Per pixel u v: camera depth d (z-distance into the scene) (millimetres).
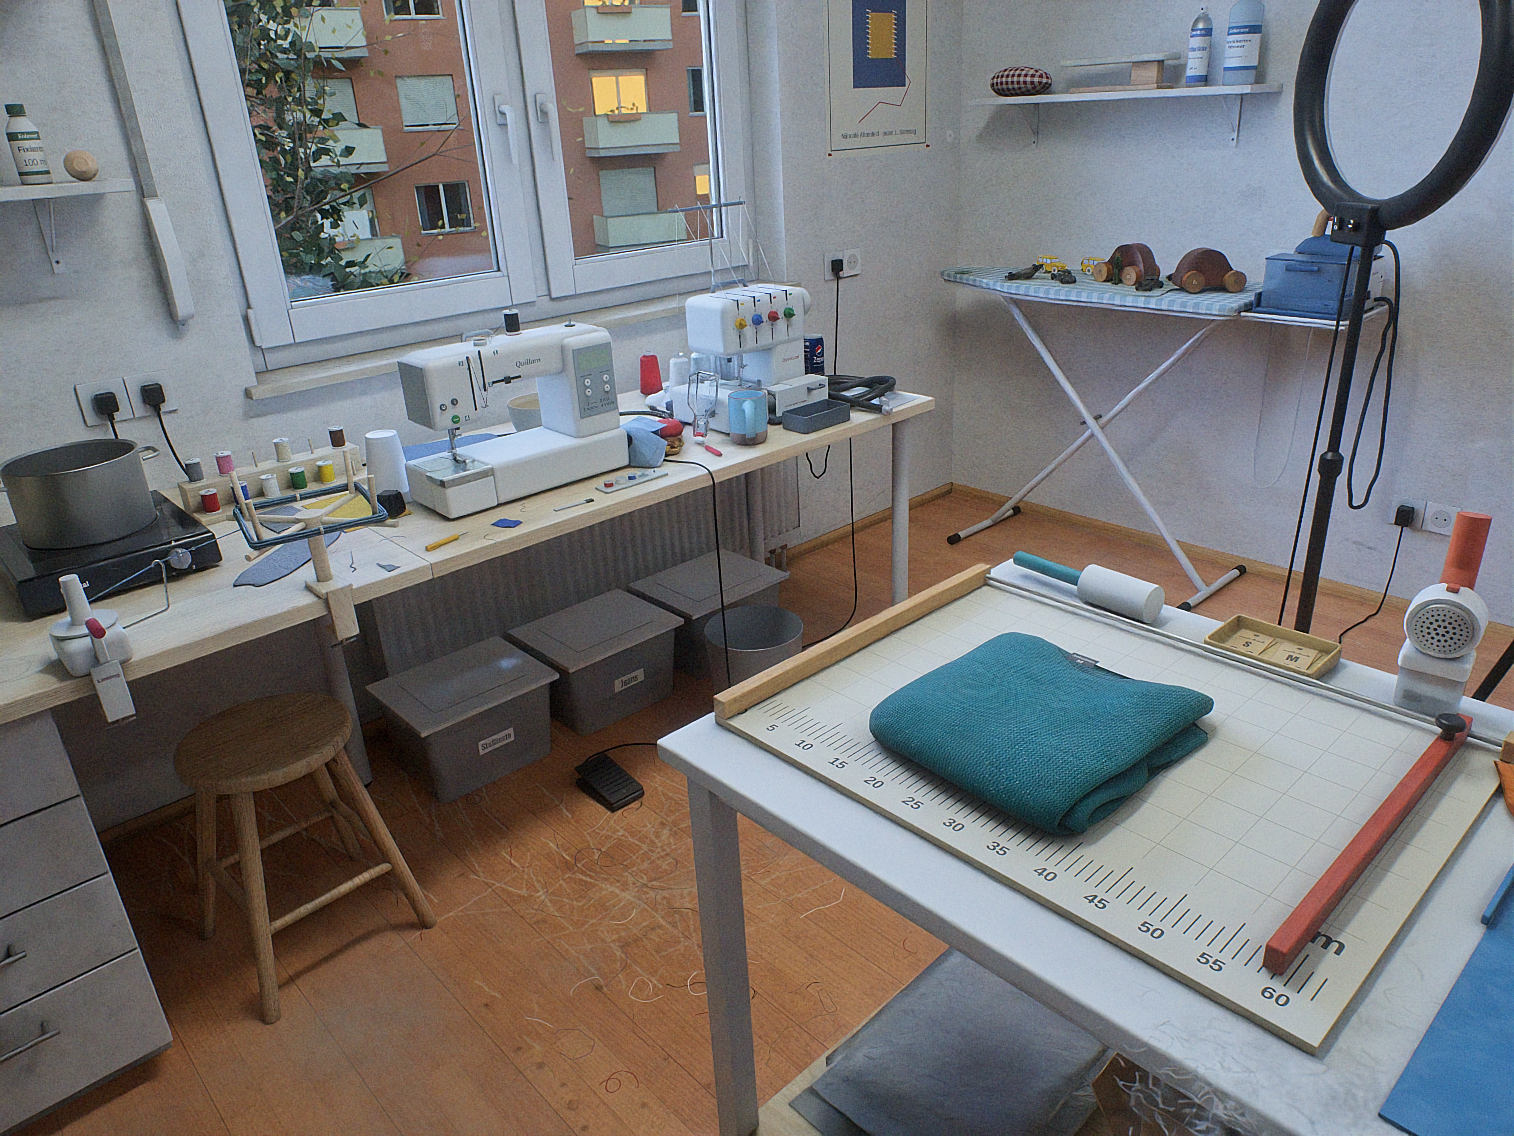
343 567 1749
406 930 2018
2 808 1457
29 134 1790
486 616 2681
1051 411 3693
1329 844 937
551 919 2027
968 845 960
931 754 1039
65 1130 1641
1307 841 942
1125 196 3258
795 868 2130
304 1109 1657
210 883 1969
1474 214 2613
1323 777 1028
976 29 3453
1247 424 3197
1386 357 2859
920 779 1057
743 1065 1362
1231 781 1029
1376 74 2674
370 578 1701
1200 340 3012
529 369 1989
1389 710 1113
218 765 1764
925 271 3686
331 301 2430
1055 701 1096
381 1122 1629
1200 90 2810
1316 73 1818
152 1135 1626
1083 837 962
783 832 1032
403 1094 1675
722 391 2381
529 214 2729
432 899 2096
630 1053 1728
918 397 2577
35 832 1494
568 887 2110
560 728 2664
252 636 1578
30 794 1477
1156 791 1020
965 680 1128
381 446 1983
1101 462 3609
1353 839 903
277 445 2091
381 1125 1624
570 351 2016
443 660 2556
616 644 2590
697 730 1179
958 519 3861
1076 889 900
